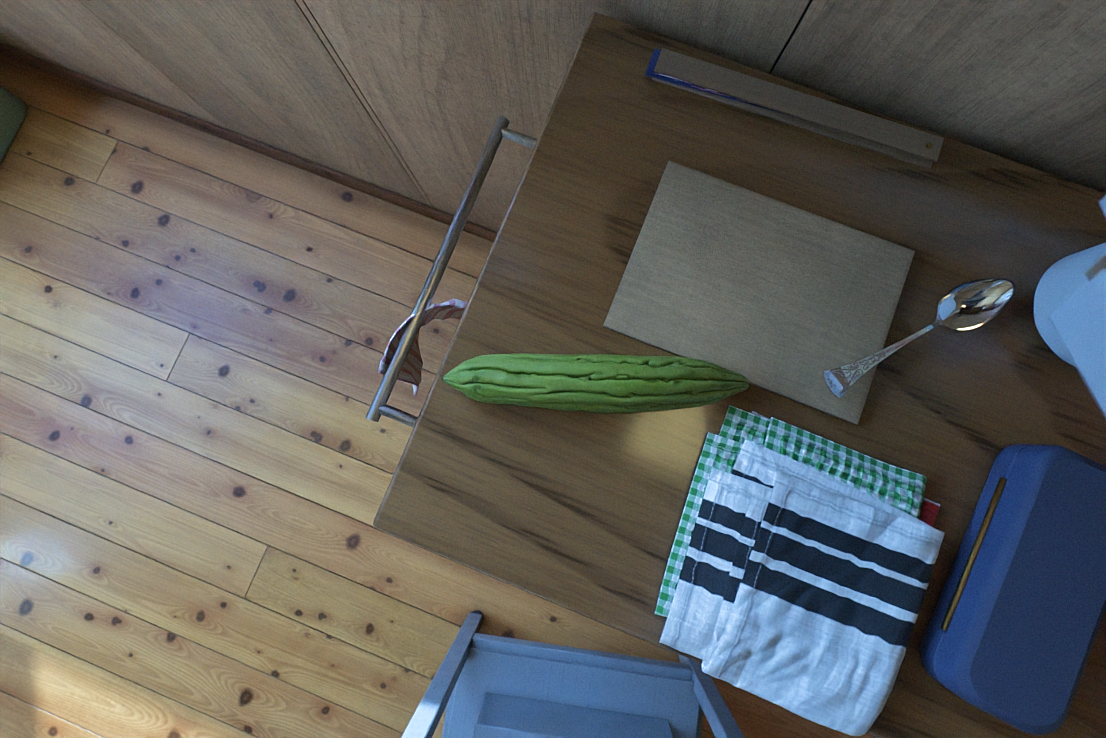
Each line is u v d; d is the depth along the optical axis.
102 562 1.090
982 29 0.324
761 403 0.372
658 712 0.906
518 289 0.383
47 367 1.140
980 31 0.326
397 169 0.974
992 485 0.353
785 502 0.346
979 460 0.366
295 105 0.866
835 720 0.332
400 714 1.049
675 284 0.378
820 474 0.352
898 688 0.348
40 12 0.903
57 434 1.123
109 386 1.134
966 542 0.351
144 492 1.110
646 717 0.900
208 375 1.135
